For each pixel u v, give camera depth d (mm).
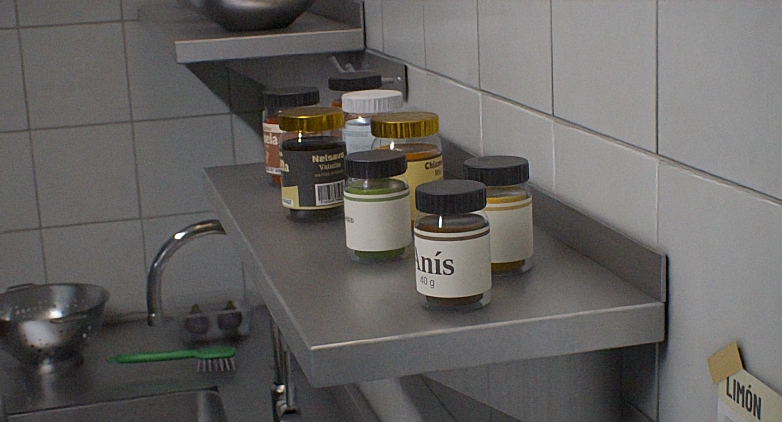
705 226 851
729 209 817
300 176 1199
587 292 947
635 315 911
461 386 975
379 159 1037
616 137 978
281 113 1211
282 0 1775
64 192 2614
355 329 888
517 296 946
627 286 957
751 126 779
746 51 776
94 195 2630
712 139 829
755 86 770
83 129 2598
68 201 2620
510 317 898
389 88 1642
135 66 2597
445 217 937
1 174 2576
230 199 1332
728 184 818
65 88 2572
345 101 1300
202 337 2559
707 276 855
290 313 934
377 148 1168
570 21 1044
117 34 2576
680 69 863
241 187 1390
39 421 2224
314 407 2166
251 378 2320
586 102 1028
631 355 991
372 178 1036
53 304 2537
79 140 2600
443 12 1394
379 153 1063
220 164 2681
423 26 1481
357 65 1845
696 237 865
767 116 760
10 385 2346
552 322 896
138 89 2608
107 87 2592
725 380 837
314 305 949
